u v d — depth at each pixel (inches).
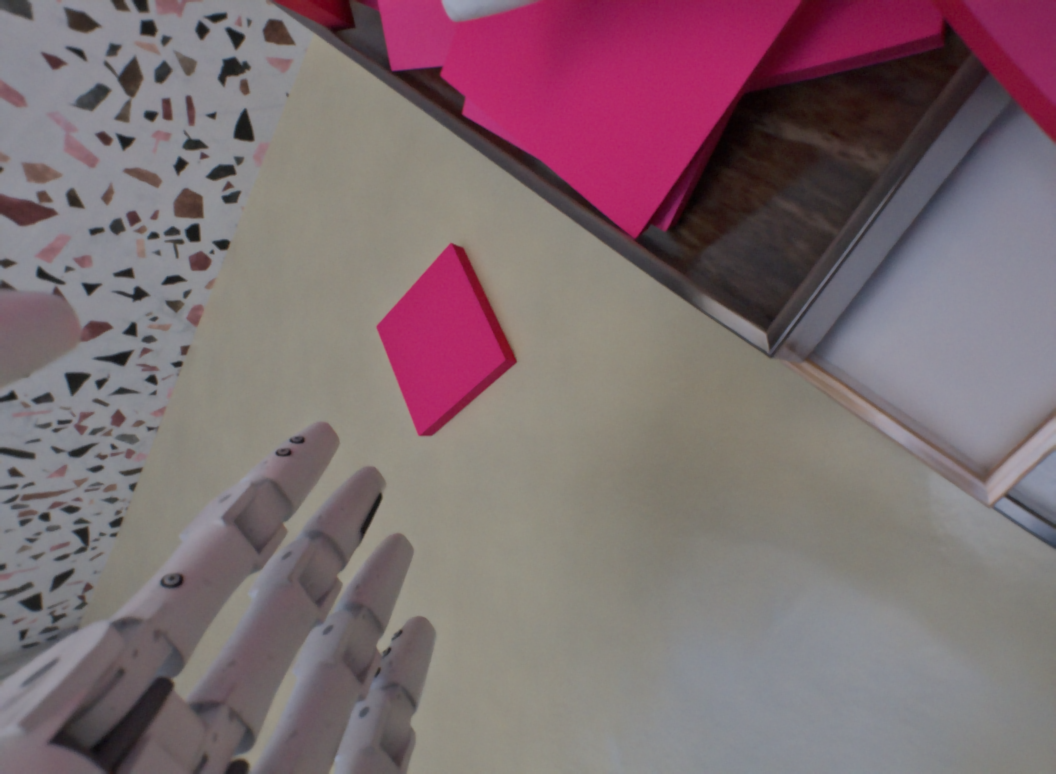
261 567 4.87
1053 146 5.80
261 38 16.66
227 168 18.62
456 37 6.70
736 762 8.87
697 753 9.26
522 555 11.65
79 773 3.01
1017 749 6.95
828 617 8.14
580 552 10.77
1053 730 6.79
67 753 3.03
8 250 16.92
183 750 3.61
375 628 5.92
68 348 3.08
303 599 5.13
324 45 16.92
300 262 17.38
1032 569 6.82
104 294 19.17
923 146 4.84
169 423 23.40
